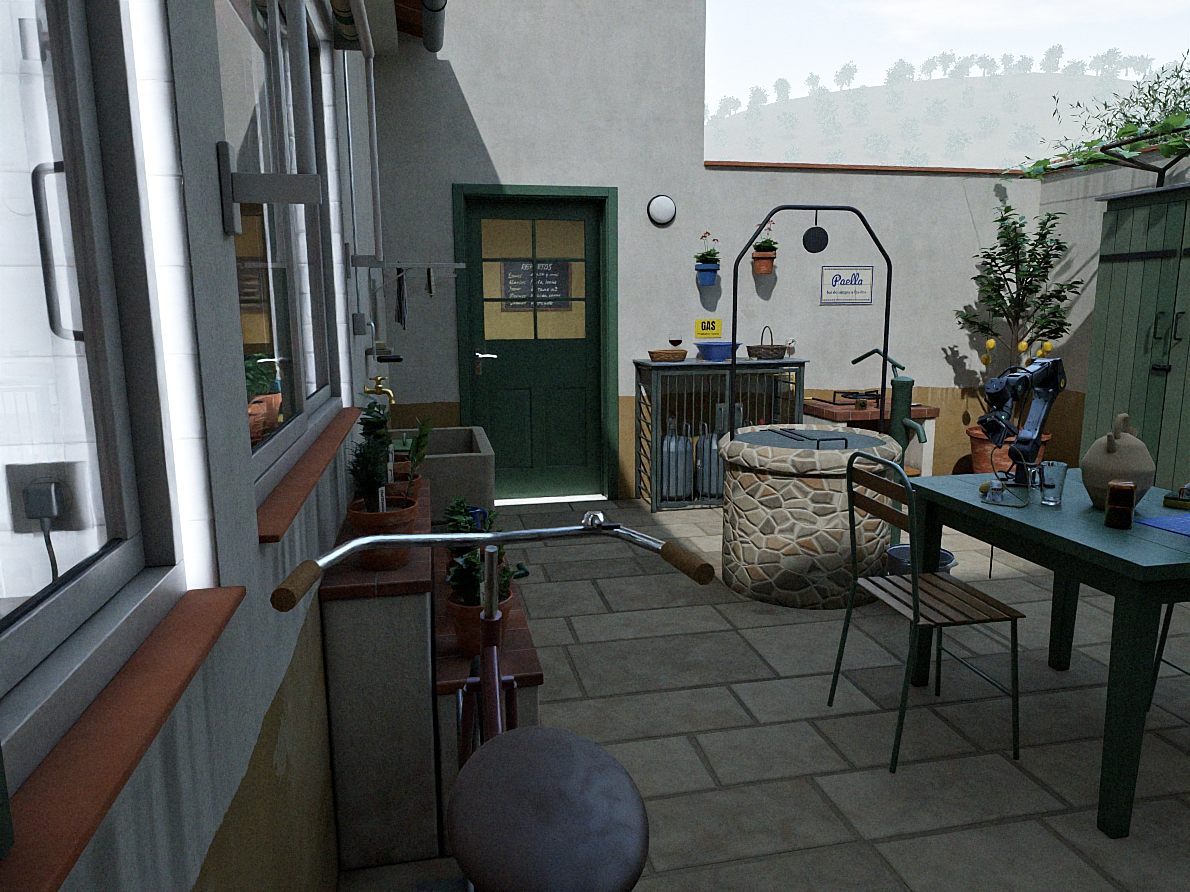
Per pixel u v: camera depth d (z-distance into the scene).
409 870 1.953
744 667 3.033
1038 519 2.270
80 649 0.719
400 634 1.878
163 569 0.939
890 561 3.569
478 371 5.503
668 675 2.972
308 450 1.956
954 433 6.166
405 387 5.272
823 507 3.519
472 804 0.661
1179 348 4.292
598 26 5.145
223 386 1.061
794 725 2.611
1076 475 2.844
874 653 3.145
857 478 2.526
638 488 5.683
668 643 3.254
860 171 5.662
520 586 3.932
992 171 5.835
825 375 5.870
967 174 5.832
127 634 0.796
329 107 2.644
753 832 2.084
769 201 5.566
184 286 0.936
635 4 5.171
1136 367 4.558
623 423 5.614
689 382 5.663
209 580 0.997
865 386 5.951
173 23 0.908
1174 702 2.745
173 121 0.906
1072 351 5.742
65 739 0.646
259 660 1.210
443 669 1.983
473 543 1.279
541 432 5.667
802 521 3.546
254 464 1.407
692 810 2.178
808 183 5.601
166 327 0.940
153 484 0.932
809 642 3.252
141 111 0.898
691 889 1.883
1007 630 3.358
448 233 5.167
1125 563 1.912
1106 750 2.047
